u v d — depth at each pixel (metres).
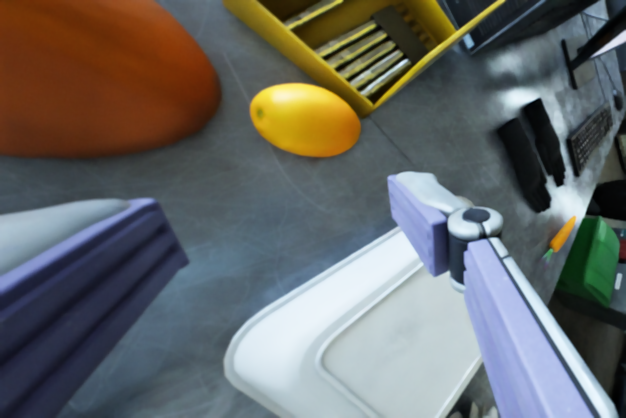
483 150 0.388
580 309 2.268
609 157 3.978
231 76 0.178
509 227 0.436
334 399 0.164
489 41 0.328
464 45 0.361
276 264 0.195
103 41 0.110
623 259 2.306
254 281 0.185
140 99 0.126
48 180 0.127
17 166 0.121
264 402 0.159
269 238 0.192
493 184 0.405
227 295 0.174
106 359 0.138
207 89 0.153
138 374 0.146
